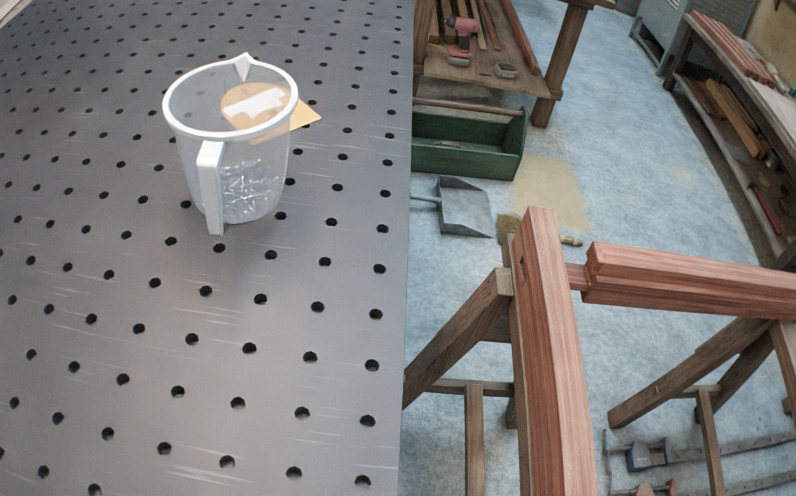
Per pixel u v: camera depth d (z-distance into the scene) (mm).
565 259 1775
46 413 351
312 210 535
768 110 1810
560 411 617
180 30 769
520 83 2068
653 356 1542
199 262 475
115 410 368
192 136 400
